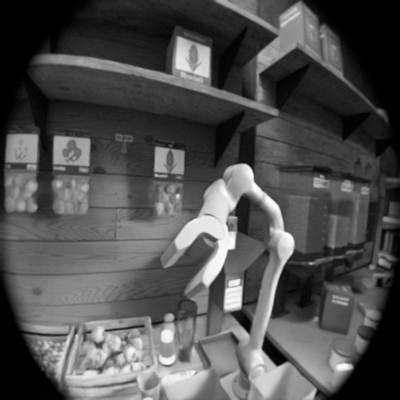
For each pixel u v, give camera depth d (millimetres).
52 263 694
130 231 810
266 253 1132
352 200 1035
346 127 1335
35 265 667
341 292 863
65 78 507
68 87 564
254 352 557
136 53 752
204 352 731
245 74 995
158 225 856
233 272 693
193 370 674
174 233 890
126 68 500
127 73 503
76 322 746
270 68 935
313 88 1051
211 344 803
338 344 668
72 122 684
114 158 760
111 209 773
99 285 775
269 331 900
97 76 510
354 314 993
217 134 913
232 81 943
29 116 616
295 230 871
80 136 617
